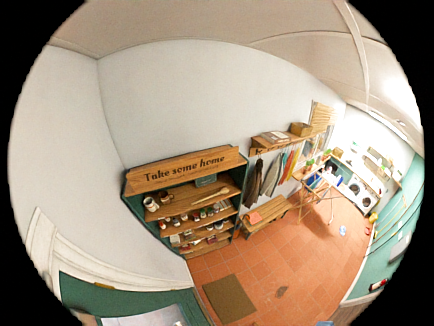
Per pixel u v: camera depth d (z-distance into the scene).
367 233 1.019
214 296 1.067
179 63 0.547
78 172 0.255
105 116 0.512
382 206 0.957
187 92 0.677
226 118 0.893
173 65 0.541
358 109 1.578
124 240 0.433
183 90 0.660
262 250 1.692
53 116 0.106
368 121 1.357
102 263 0.189
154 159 0.832
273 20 0.209
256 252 1.677
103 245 0.261
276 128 1.172
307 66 0.700
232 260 1.598
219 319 0.704
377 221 0.932
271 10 0.145
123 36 0.215
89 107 0.333
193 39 0.474
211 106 0.795
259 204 2.033
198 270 1.452
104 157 0.487
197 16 0.231
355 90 0.579
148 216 0.764
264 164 1.417
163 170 0.580
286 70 0.815
